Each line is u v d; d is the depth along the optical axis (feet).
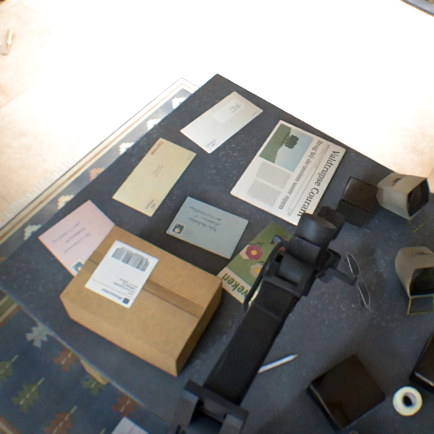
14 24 8.913
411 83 9.673
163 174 4.337
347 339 3.674
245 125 4.867
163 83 8.580
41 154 7.221
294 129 4.905
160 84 8.547
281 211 4.281
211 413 2.094
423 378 3.411
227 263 3.914
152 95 8.354
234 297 3.743
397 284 4.041
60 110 7.816
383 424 3.302
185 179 4.352
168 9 9.900
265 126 4.902
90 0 9.704
